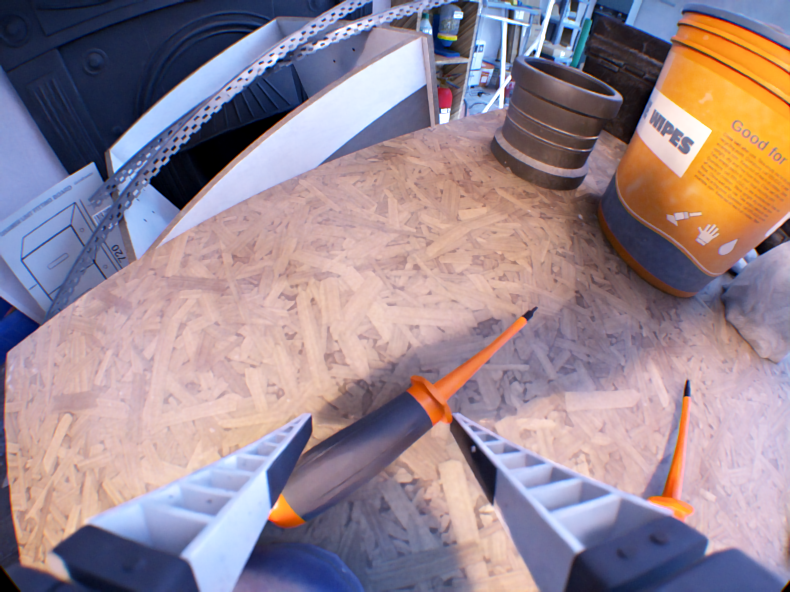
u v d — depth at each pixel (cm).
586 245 27.2
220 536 5.1
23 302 63.7
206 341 18.8
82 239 64.7
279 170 40.3
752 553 9.4
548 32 307.7
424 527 13.4
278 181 41.4
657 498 12.1
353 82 39.3
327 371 18.5
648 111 20.1
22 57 29.9
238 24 67.3
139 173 35.9
